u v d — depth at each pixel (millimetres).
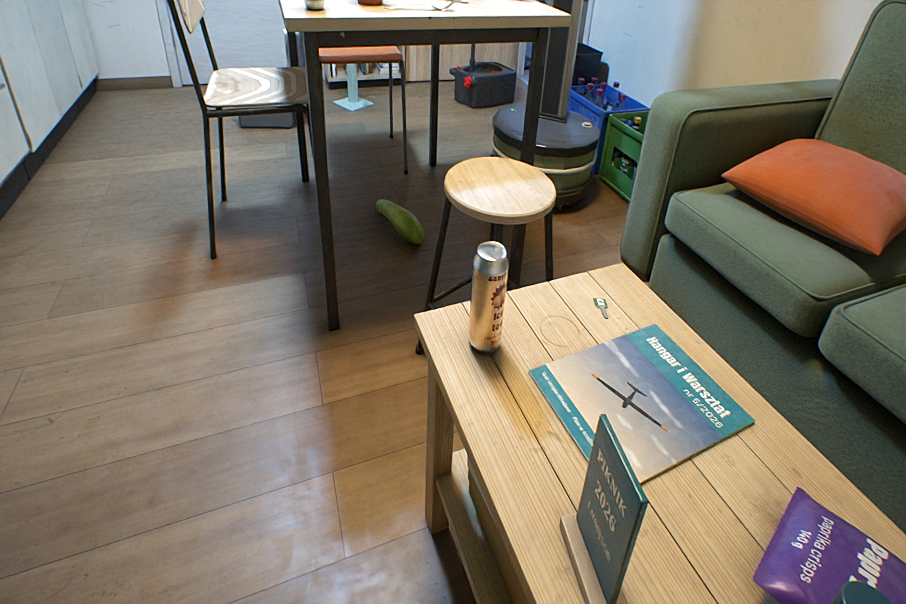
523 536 571
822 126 1485
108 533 1010
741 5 1980
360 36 1201
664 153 1370
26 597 912
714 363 816
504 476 630
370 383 1367
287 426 1240
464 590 969
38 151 2241
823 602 491
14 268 1663
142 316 1519
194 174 2282
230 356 1412
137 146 2483
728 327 1252
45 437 1173
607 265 1901
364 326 1546
